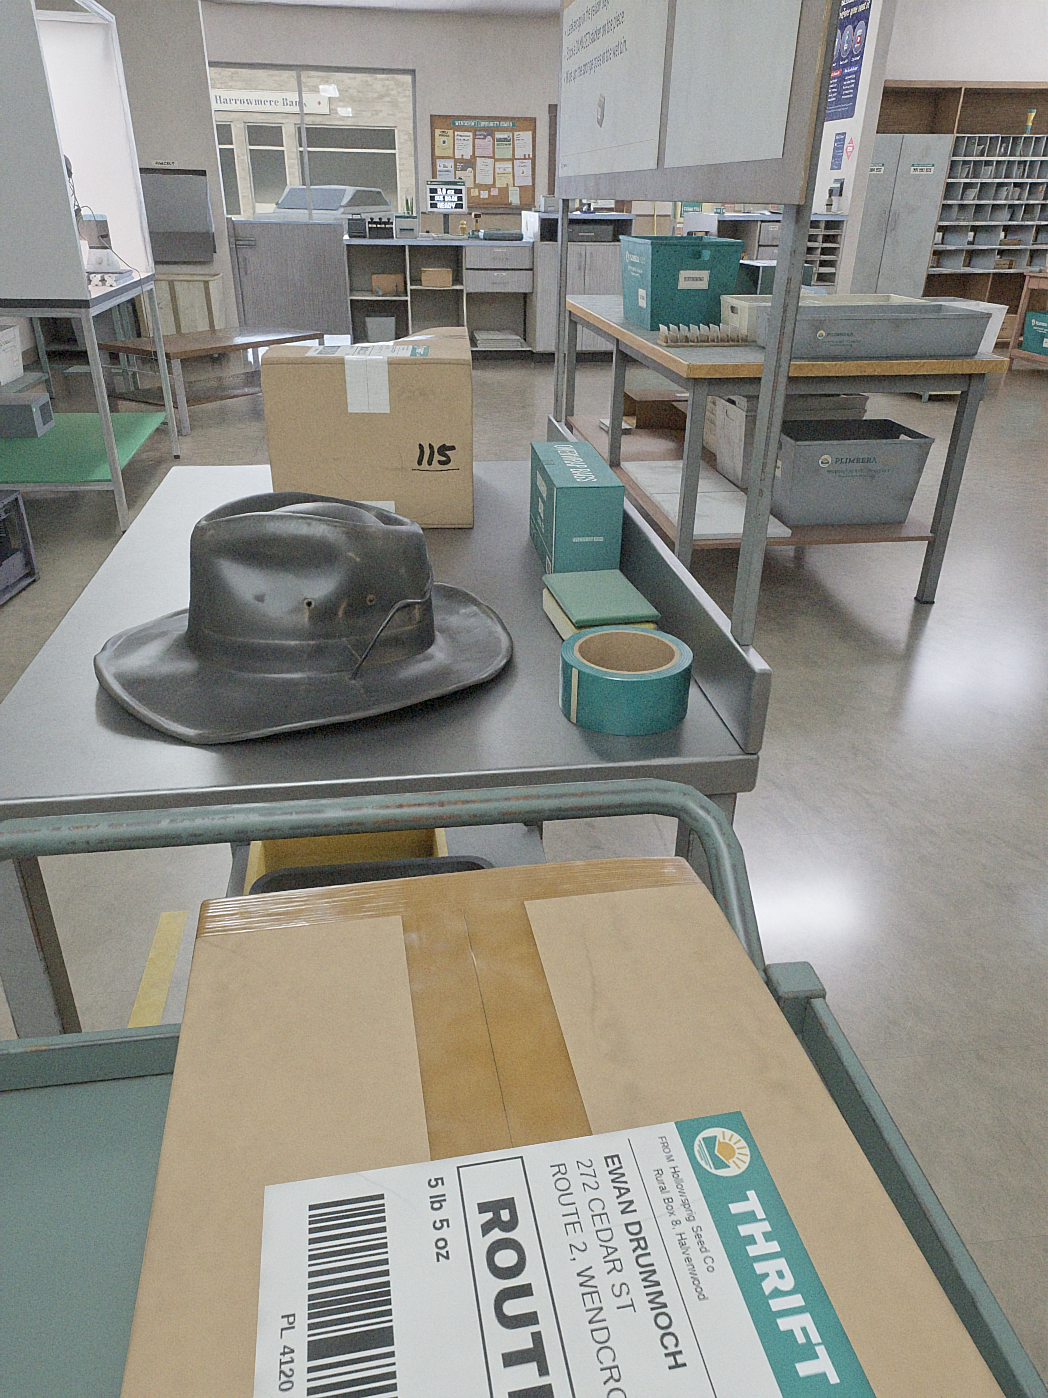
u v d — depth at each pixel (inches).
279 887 43.66
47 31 165.70
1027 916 74.59
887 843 82.71
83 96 170.30
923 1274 9.94
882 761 94.81
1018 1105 59.09
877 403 262.01
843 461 127.09
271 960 13.81
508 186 486.82
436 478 46.17
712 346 124.45
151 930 71.79
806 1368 9.17
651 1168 11.00
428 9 443.73
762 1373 9.13
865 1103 18.66
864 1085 18.97
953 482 124.51
